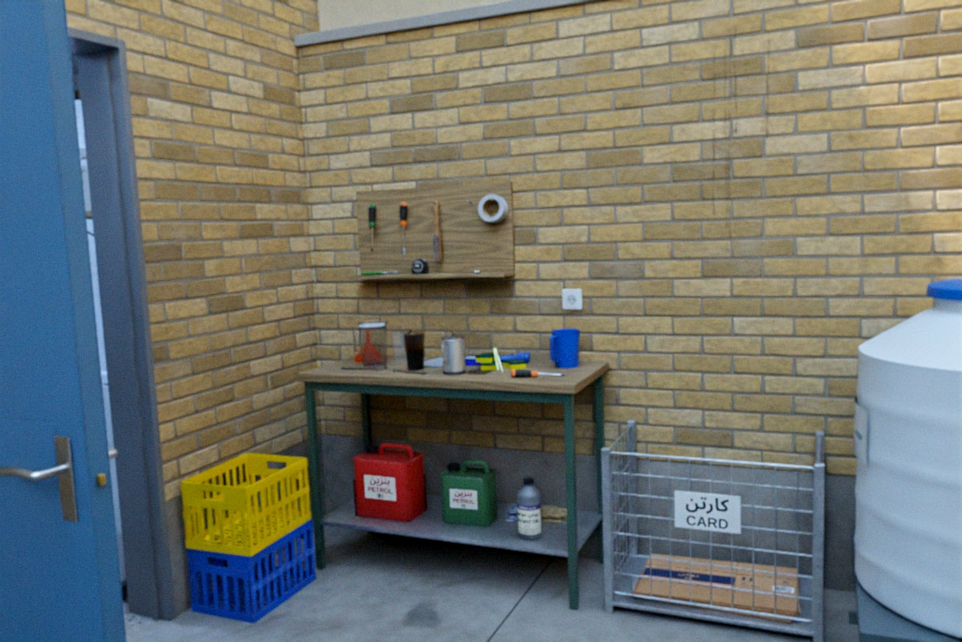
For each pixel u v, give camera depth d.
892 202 2.823
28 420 1.507
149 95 2.905
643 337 3.233
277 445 3.605
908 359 2.153
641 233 3.184
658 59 3.076
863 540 2.376
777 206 2.974
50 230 1.401
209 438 3.205
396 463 3.317
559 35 3.216
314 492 3.382
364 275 3.580
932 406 2.086
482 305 3.495
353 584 3.266
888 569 2.250
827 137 2.882
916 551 2.162
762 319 3.043
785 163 2.944
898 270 2.844
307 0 3.784
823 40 2.846
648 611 2.941
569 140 3.252
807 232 2.944
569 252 3.309
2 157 1.449
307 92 3.714
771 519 3.119
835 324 2.945
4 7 1.393
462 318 3.543
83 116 2.874
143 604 3.058
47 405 1.474
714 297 3.106
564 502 3.454
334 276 3.778
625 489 3.180
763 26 2.920
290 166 3.672
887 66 2.778
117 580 1.491
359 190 3.669
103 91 2.823
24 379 1.499
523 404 3.475
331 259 3.773
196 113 3.121
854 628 2.764
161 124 2.957
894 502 2.215
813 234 2.938
